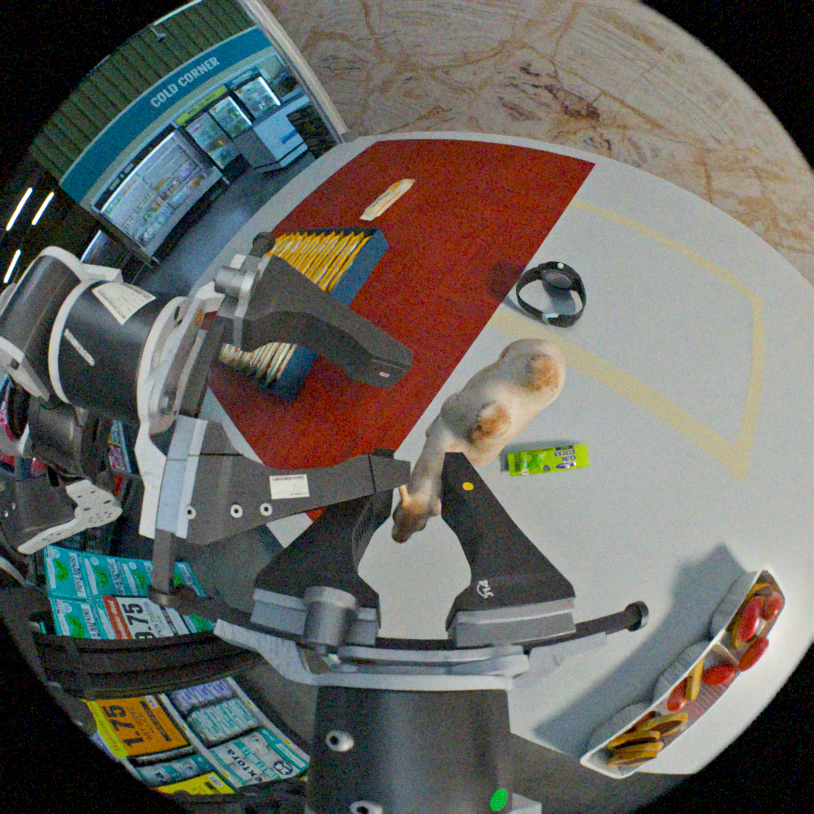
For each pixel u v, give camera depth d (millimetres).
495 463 279
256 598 77
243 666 266
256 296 115
